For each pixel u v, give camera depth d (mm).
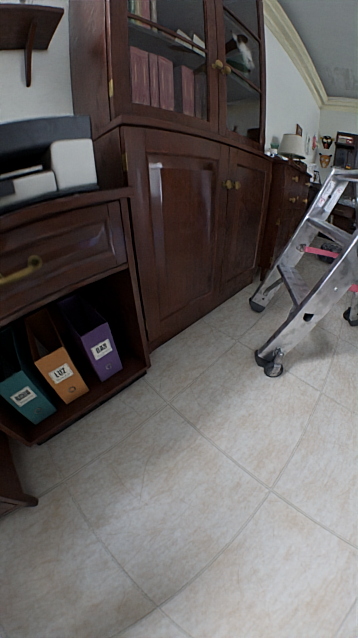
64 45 234
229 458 480
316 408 564
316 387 631
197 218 624
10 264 261
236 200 732
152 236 537
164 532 330
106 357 586
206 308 986
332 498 326
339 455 418
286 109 1150
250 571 230
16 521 292
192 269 732
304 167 1050
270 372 667
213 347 835
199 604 177
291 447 477
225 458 481
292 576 194
